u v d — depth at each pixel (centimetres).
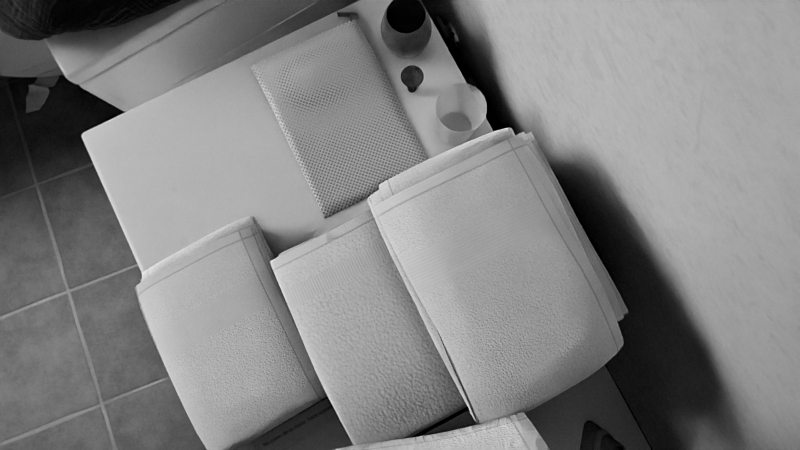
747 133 26.1
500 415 36.6
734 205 29.7
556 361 36.0
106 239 138.7
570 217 43.7
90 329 135.6
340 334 42.2
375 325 42.2
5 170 141.2
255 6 63.0
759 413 38.3
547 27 40.6
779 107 23.4
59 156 141.8
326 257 43.3
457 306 36.6
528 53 46.3
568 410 61.6
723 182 29.6
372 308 42.4
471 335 36.3
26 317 136.0
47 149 142.0
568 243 37.9
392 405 41.7
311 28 56.4
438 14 66.6
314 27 56.5
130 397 133.3
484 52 57.1
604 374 62.2
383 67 55.8
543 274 36.9
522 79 50.5
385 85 55.0
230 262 47.5
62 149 142.0
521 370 35.9
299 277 43.2
